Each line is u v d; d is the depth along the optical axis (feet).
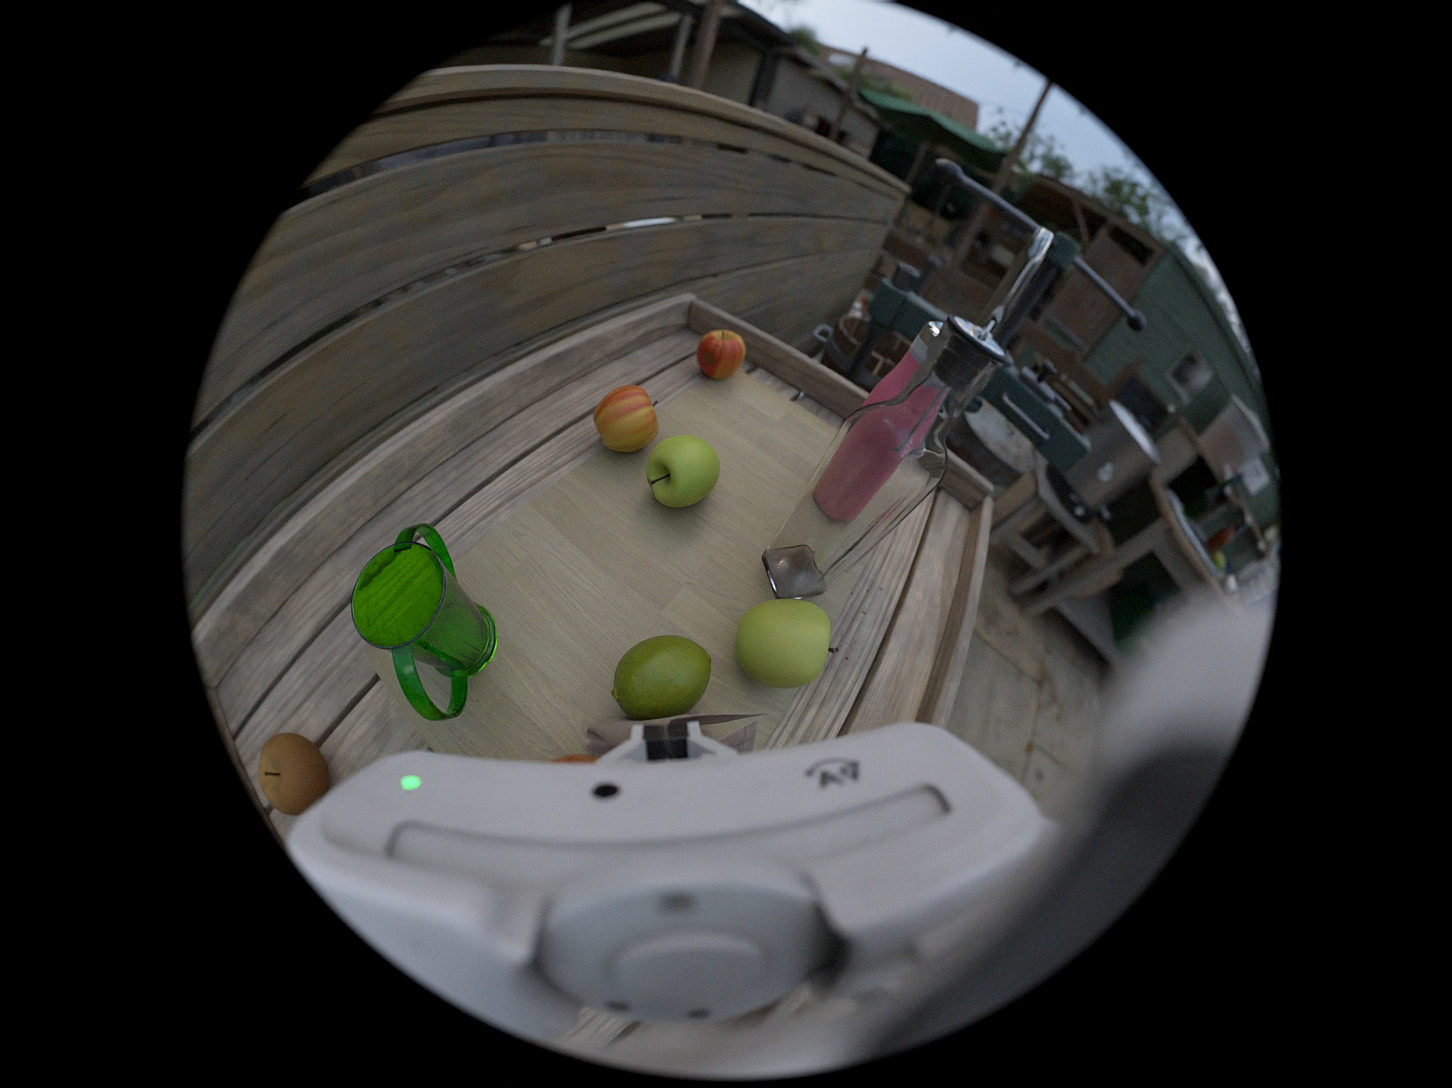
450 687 0.721
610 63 8.290
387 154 0.401
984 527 1.356
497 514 1.009
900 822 0.229
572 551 1.003
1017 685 4.220
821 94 10.320
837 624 1.080
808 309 3.906
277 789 0.308
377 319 0.719
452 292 0.894
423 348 0.931
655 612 0.969
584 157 0.887
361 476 0.769
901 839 0.201
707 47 3.376
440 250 0.753
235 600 0.456
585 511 1.081
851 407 1.589
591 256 1.279
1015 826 0.179
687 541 1.109
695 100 0.932
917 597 1.202
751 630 0.824
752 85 8.215
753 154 1.478
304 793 0.357
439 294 0.857
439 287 0.840
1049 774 3.514
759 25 5.256
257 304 0.348
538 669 0.812
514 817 0.222
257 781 0.350
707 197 1.512
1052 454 1.475
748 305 2.724
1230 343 4.392
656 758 0.437
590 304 1.474
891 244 4.567
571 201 1.001
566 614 0.905
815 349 5.300
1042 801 3.274
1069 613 4.352
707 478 1.046
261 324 0.389
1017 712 3.982
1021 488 6.994
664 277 1.745
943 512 1.484
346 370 0.717
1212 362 5.310
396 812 0.181
